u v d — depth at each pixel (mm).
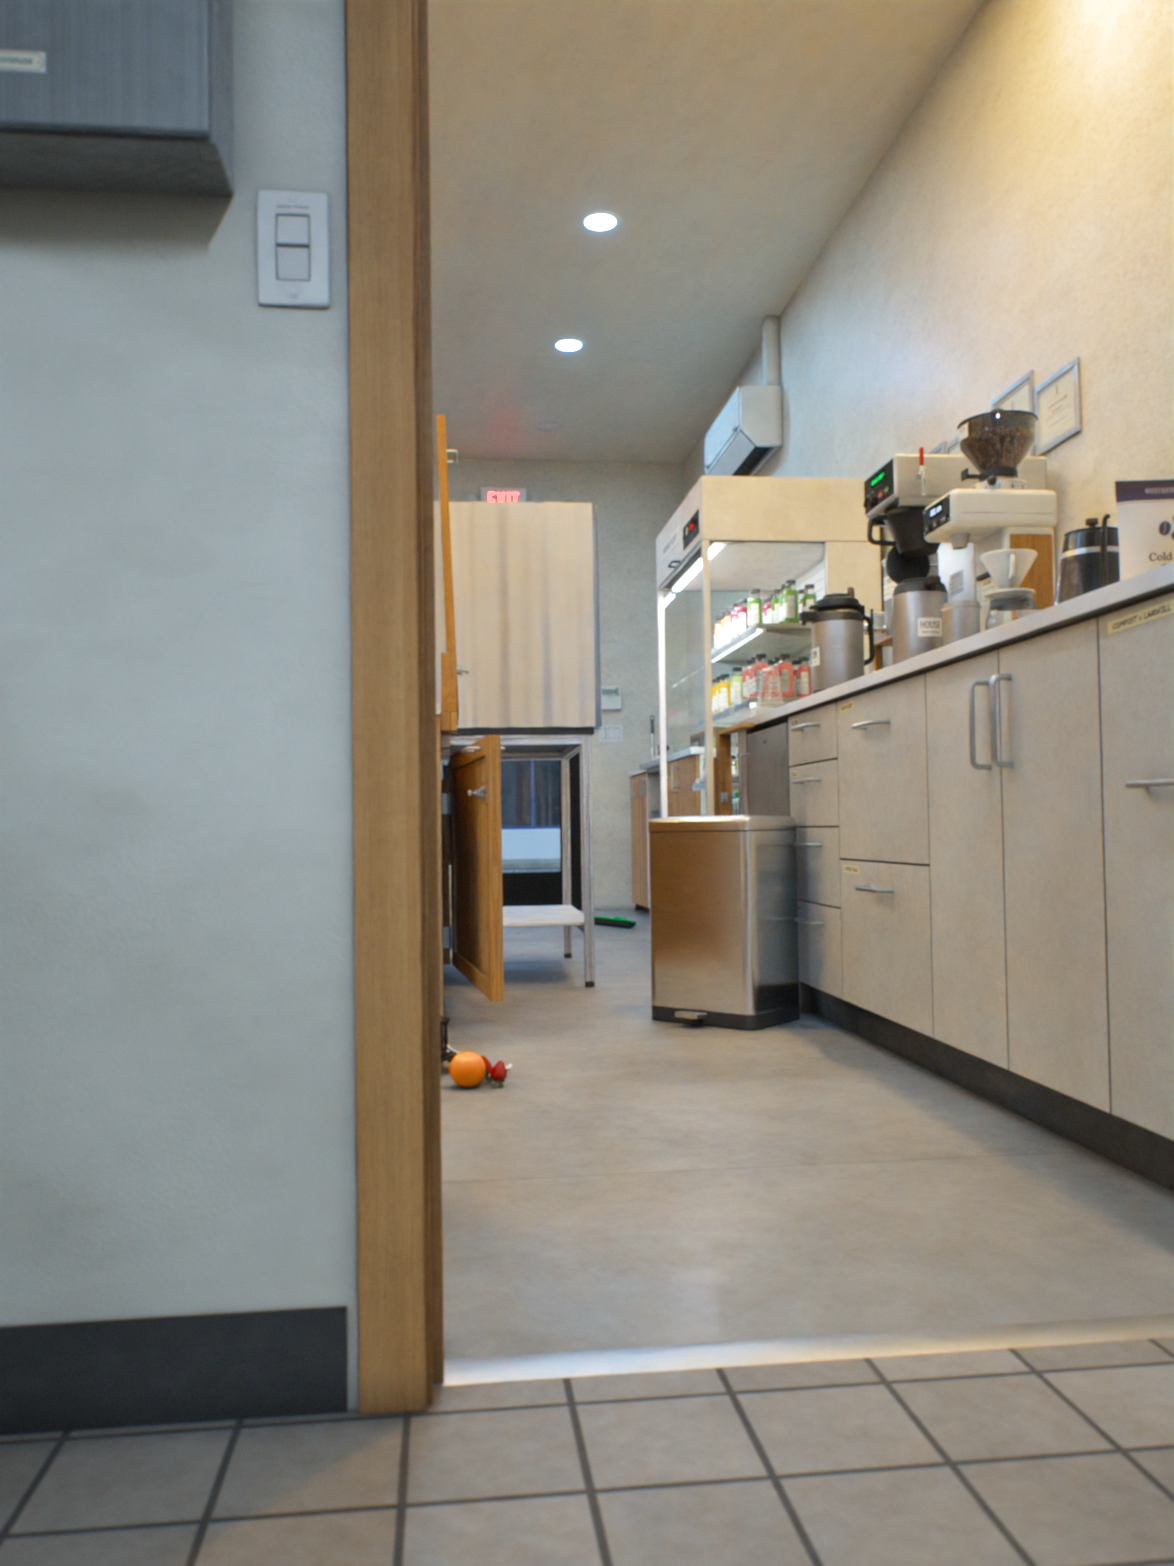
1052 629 2101
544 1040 3246
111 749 1182
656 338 6306
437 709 3469
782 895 3474
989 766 2319
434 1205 1247
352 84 1215
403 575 1206
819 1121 2316
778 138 4486
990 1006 2335
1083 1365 1263
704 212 5019
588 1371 1263
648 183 4786
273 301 1207
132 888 1181
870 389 4778
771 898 3428
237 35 1217
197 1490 1048
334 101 1226
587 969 4313
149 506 1193
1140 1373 1243
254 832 1195
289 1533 982
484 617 4286
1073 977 2025
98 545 1187
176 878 1186
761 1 3738
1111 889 1906
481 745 3339
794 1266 1558
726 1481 1050
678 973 3500
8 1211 1159
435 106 4255
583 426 7672
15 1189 1161
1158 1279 1496
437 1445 1119
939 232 4103
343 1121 1197
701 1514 1000
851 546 4592
